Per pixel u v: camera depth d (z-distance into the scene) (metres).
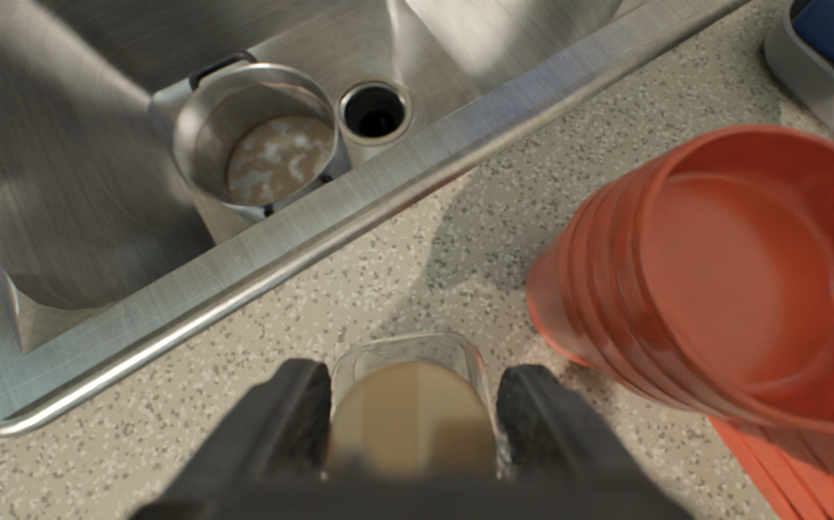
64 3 0.294
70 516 0.132
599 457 0.055
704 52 0.194
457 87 0.411
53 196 0.204
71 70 0.306
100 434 0.140
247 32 0.400
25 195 0.187
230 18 0.379
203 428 0.141
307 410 0.072
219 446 0.053
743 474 0.141
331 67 0.417
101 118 0.306
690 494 0.139
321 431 0.086
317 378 0.078
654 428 0.145
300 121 0.393
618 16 0.197
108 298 0.192
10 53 0.245
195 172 0.315
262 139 0.386
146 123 0.376
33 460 0.137
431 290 0.157
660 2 0.197
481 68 0.386
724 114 0.184
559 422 0.064
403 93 0.411
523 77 0.182
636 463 0.055
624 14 0.197
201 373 0.146
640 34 0.191
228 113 0.353
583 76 0.183
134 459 0.138
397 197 0.163
